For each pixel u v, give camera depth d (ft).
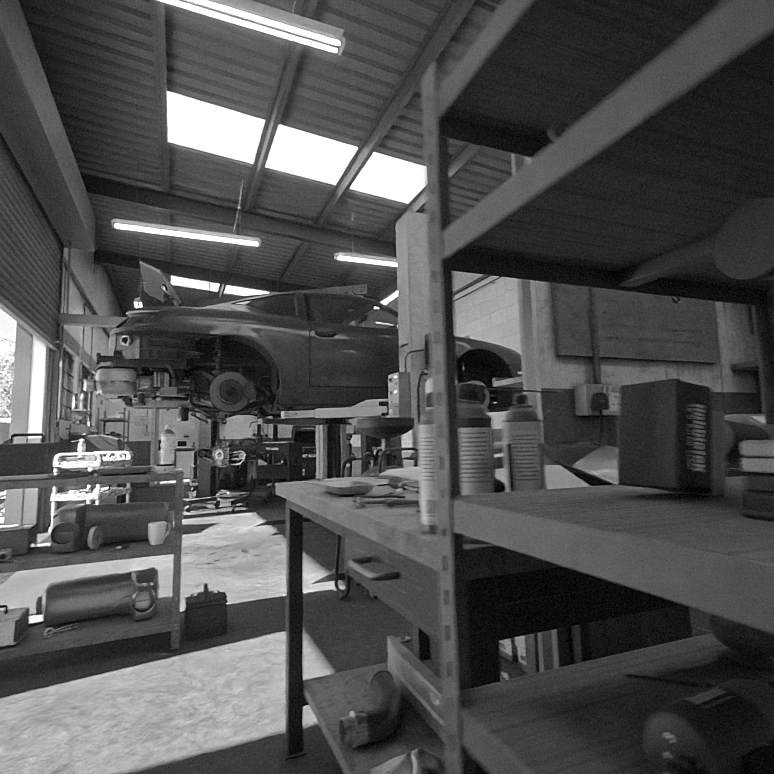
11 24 11.288
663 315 5.340
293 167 22.853
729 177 1.617
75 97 19.141
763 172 1.594
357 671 5.800
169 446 9.050
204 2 10.619
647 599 2.853
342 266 34.580
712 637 2.420
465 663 1.975
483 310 26.843
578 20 1.732
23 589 12.136
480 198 24.665
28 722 6.266
